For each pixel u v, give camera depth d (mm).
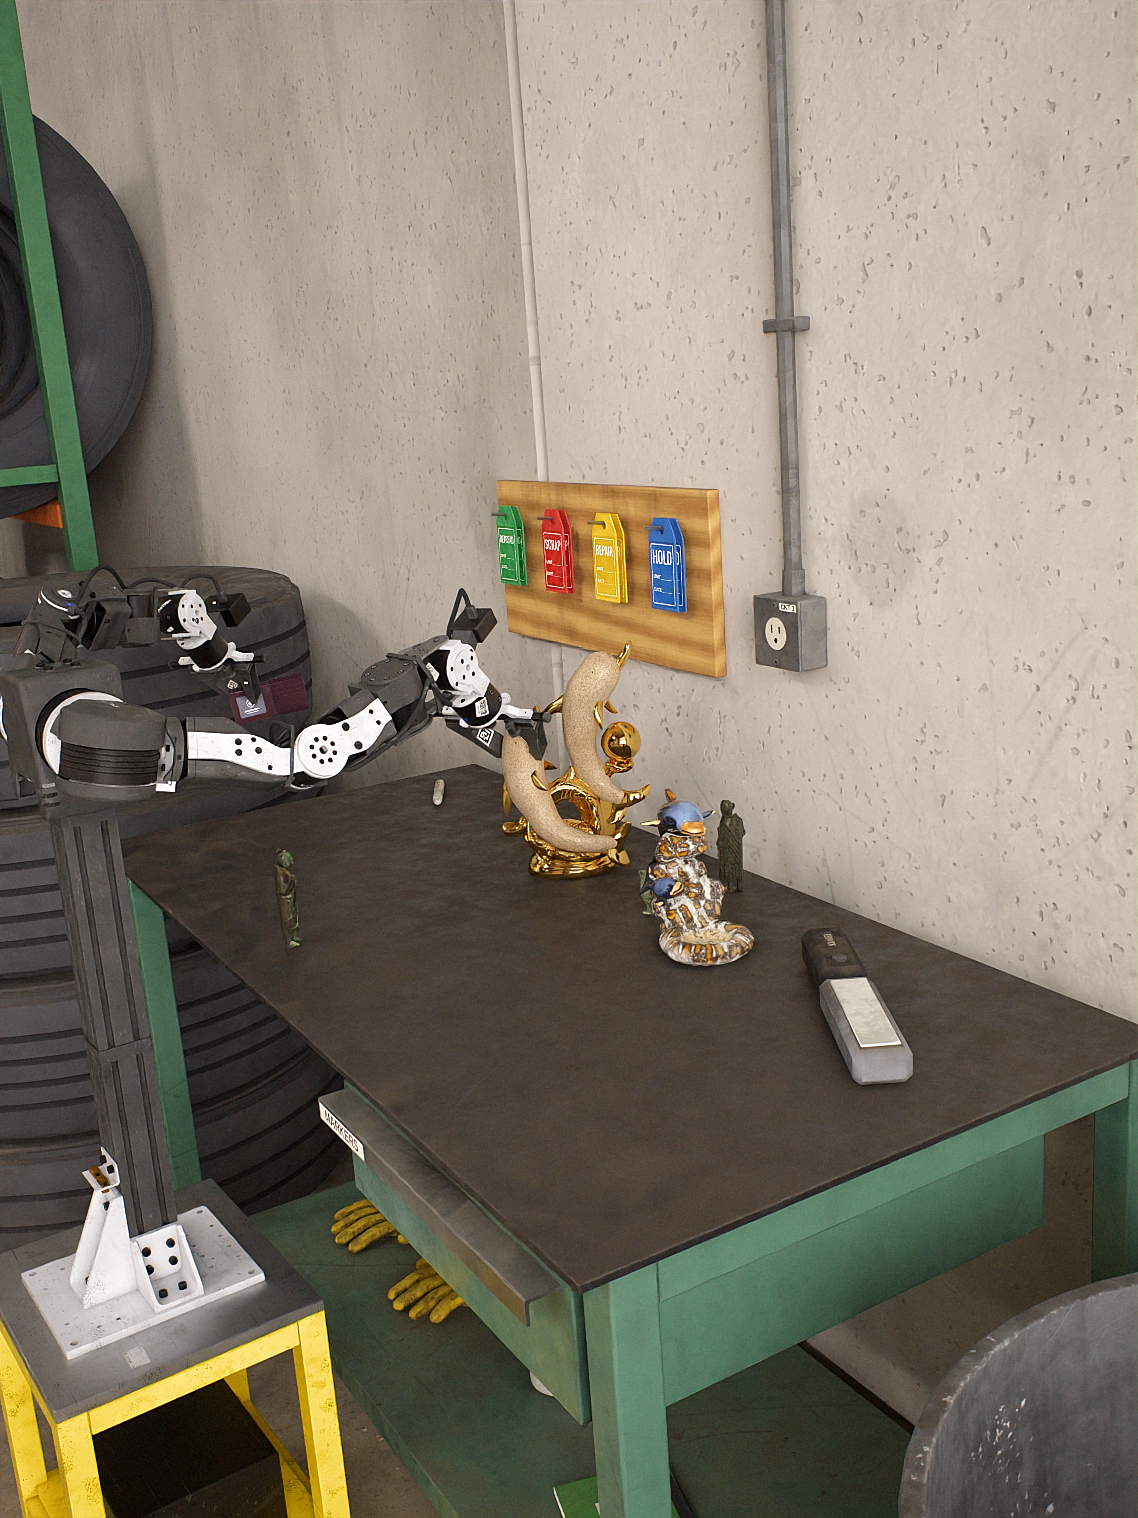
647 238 1906
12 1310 1793
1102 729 1428
